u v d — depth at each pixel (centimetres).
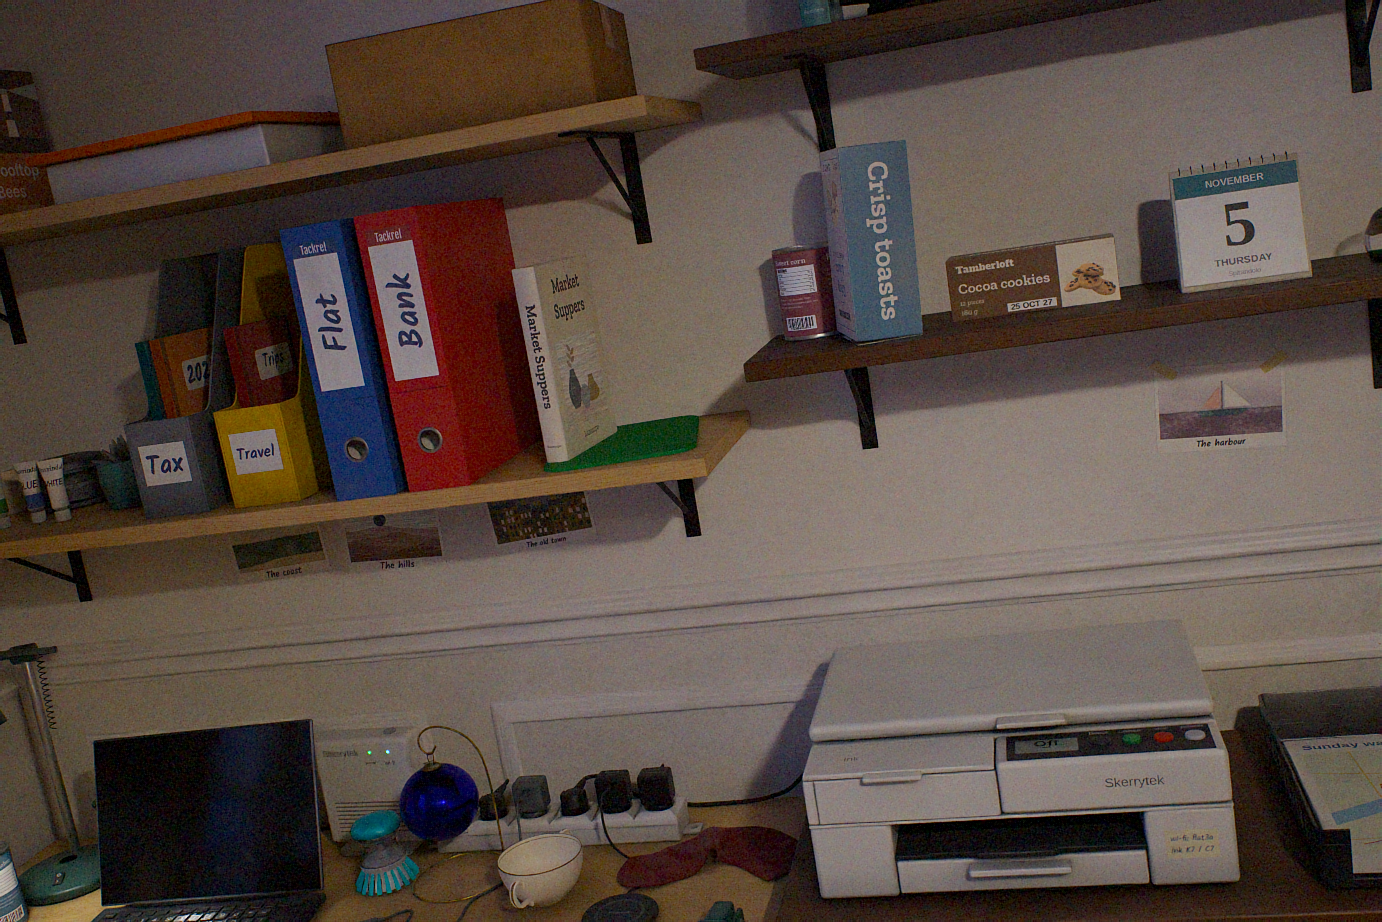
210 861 180.3
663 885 167.0
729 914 149.1
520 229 179.5
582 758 193.5
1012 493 173.3
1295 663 169.2
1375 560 164.6
